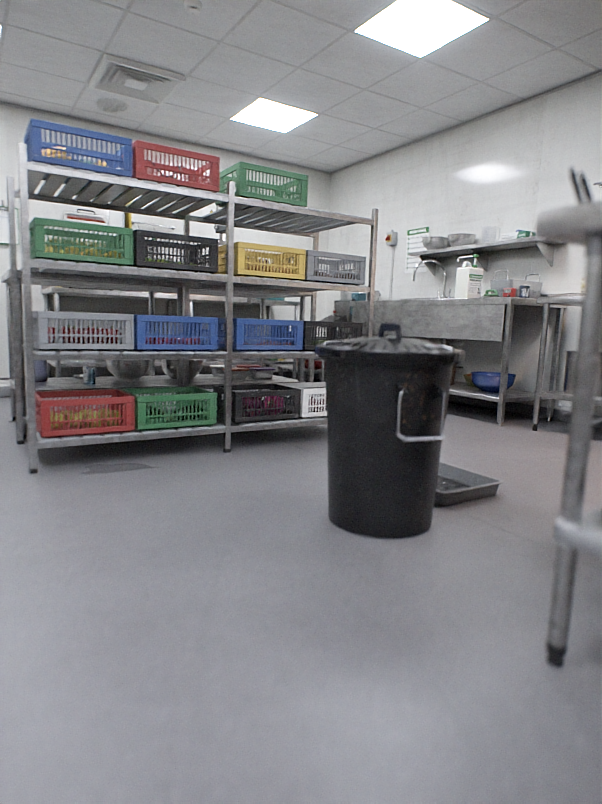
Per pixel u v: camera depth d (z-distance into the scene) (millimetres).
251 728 901
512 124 4329
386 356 1574
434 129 4925
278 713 938
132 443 2913
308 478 2367
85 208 5077
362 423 1673
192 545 1624
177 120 4918
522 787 803
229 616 1241
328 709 952
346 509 1759
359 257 3086
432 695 997
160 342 2547
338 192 6329
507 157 4382
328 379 1777
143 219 5369
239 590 1362
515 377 4126
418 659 1104
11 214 2650
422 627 1222
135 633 1161
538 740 896
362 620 1243
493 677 1055
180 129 5149
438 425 1721
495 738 898
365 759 845
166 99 4360
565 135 3960
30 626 1174
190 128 5113
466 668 1080
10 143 4691
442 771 827
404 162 5383
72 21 3322
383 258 5713
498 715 951
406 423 1647
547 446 3194
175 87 4129
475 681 1041
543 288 4164
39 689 978
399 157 5440
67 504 1939
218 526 1780
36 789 772
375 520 1713
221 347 2920
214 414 2743
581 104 3849
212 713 933
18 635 1140
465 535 1775
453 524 1871
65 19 3302
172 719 916
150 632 1167
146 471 2390
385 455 1668
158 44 3566
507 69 3743
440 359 1603
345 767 828
